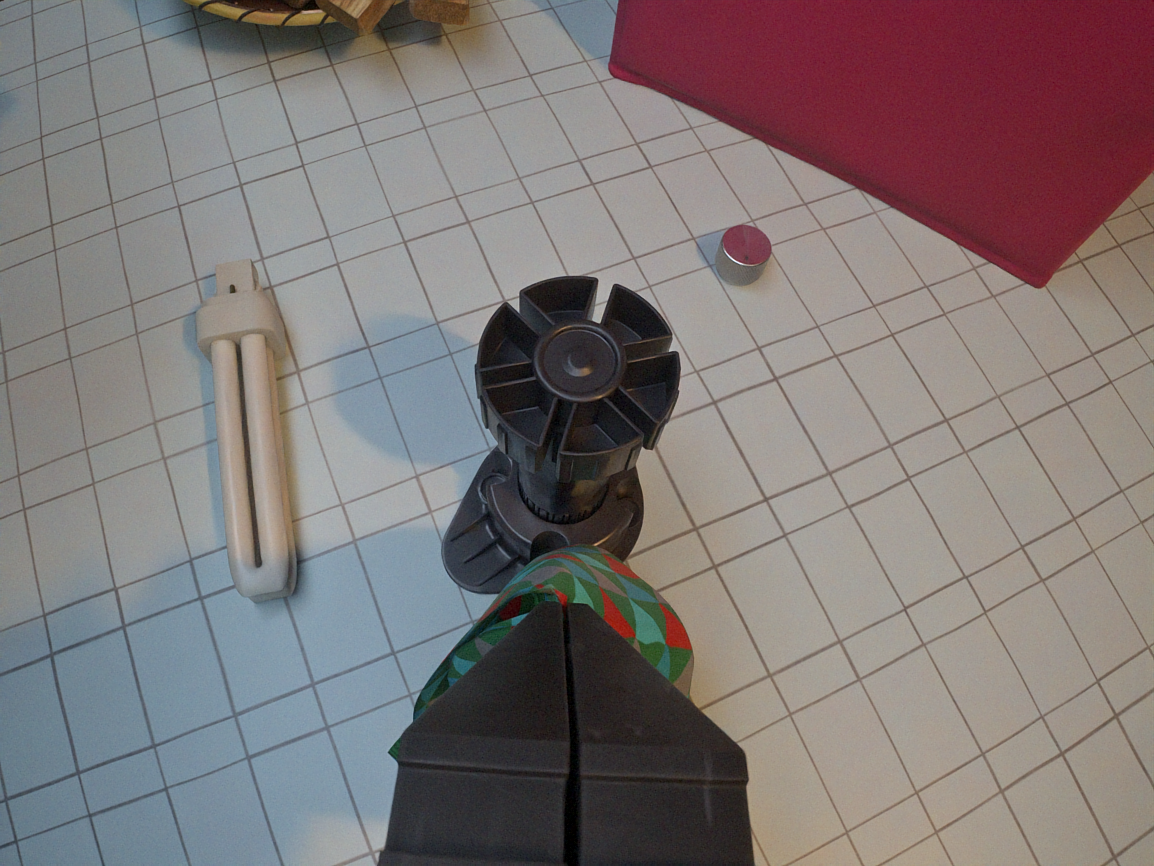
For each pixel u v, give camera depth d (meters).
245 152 0.419
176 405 0.359
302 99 0.436
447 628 0.328
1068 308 0.414
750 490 0.361
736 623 0.337
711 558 0.347
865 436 0.375
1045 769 0.319
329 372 0.370
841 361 0.390
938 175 0.393
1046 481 0.372
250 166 0.415
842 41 0.359
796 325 0.397
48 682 0.306
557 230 0.410
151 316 0.376
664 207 0.420
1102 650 0.341
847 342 0.395
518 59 0.457
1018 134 0.347
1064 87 0.317
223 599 0.326
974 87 0.343
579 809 0.117
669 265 0.406
